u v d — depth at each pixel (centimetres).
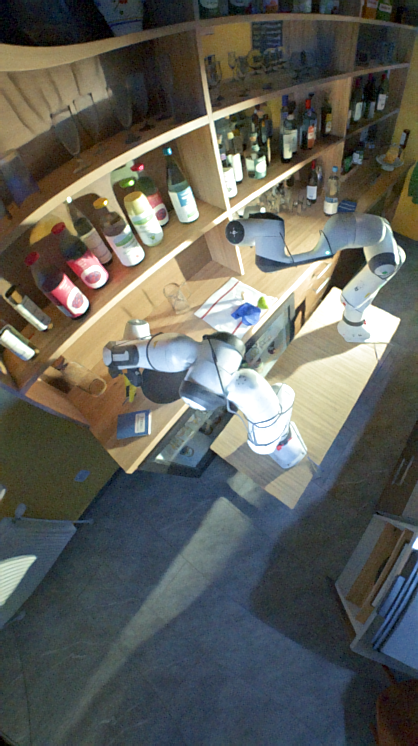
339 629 124.6
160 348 63.0
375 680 104.7
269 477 109.9
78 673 96.3
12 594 91.6
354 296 113.1
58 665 97.4
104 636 106.3
